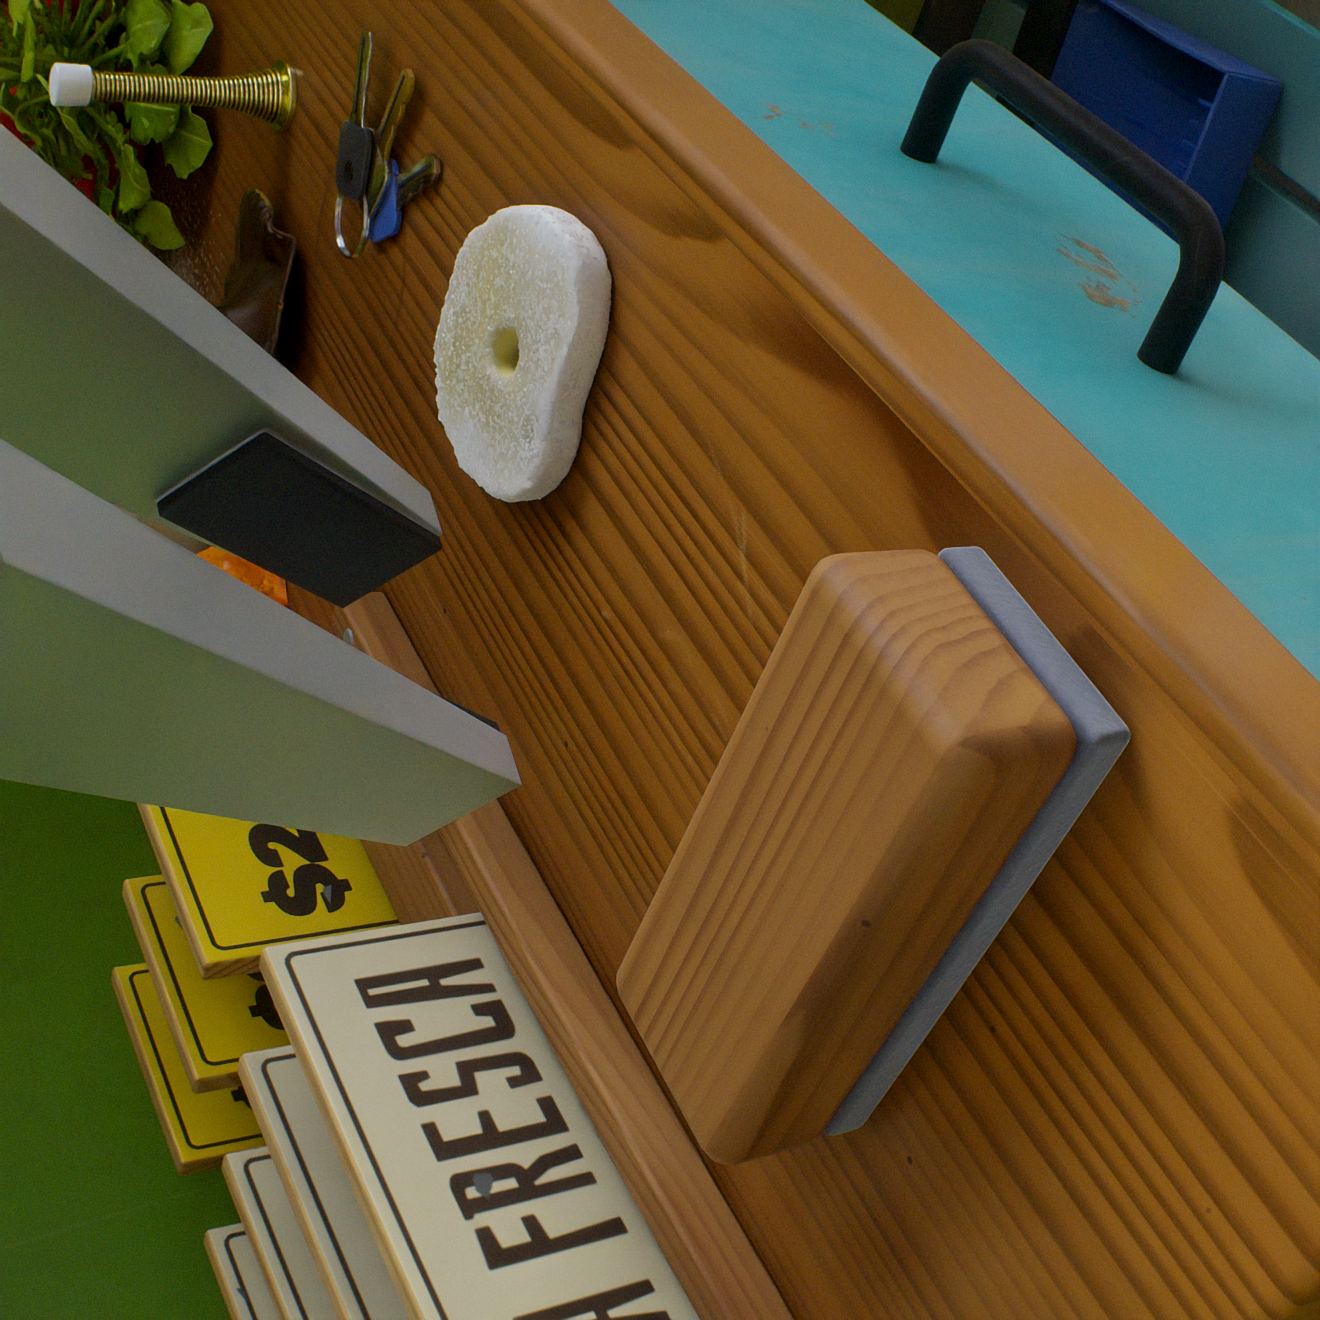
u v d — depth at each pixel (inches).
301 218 22.32
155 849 19.85
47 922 24.88
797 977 11.64
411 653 20.06
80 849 26.16
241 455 6.67
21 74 24.13
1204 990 10.57
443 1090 16.13
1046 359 14.23
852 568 11.06
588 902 17.21
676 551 15.29
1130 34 38.98
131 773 5.77
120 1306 20.63
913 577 11.19
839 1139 13.97
